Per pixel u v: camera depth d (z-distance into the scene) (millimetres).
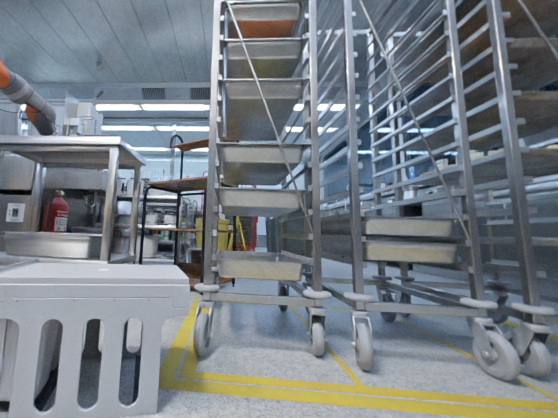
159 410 594
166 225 2773
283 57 1065
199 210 5518
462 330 1232
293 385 716
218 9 1081
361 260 897
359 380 755
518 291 1262
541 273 823
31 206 2008
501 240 929
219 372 768
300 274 938
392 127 1526
